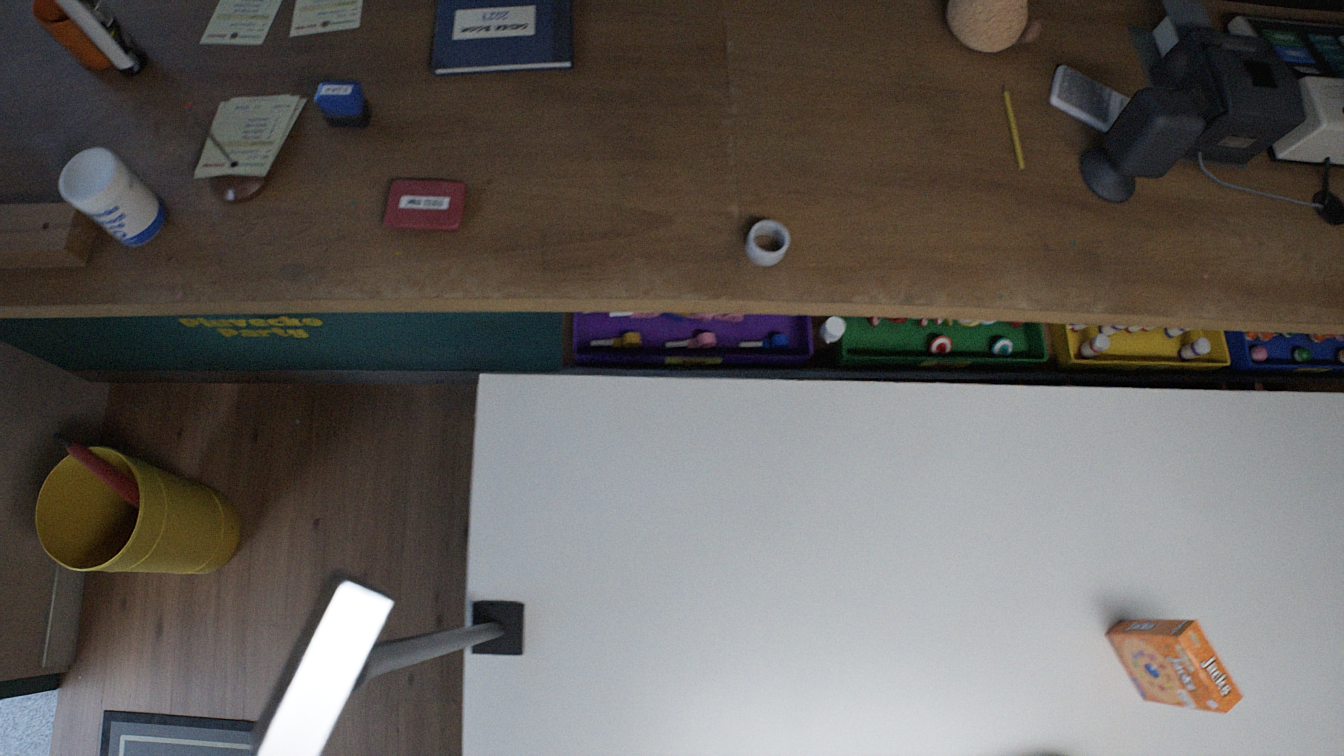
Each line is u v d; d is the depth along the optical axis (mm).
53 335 1272
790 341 1141
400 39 928
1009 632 843
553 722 787
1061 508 892
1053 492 897
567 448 878
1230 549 888
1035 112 960
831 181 898
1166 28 996
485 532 844
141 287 805
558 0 941
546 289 833
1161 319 886
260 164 829
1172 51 946
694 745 788
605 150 891
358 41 925
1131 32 1026
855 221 884
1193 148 932
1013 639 840
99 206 728
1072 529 885
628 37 946
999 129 944
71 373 1507
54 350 1357
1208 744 810
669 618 828
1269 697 831
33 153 851
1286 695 833
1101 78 993
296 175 859
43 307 793
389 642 392
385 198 856
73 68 894
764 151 905
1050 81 980
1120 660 835
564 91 914
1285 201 955
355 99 824
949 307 859
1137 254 903
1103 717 816
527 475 866
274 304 819
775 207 882
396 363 1495
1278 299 903
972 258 881
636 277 844
